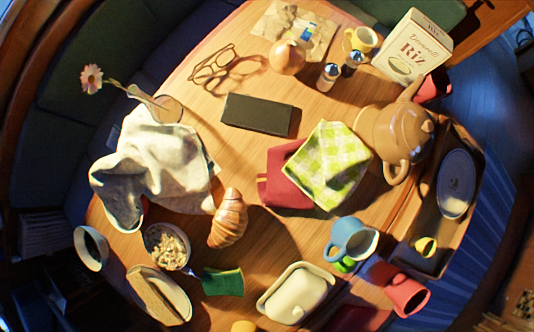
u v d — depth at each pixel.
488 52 1.450
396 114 0.300
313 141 0.387
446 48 0.259
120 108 0.691
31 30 0.231
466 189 0.351
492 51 1.468
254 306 0.302
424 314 0.756
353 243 0.306
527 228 0.761
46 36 0.278
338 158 0.367
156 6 0.639
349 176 0.360
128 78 0.741
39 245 0.347
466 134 0.355
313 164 0.371
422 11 0.621
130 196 0.280
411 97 0.344
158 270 0.297
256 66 0.438
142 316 0.744
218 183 0.374
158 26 0.725
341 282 0.321
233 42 0.453
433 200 0.357
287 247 0.344
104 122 0.677
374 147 0.351
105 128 0.668
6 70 0.178
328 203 0.357
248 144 0.395
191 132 0.387
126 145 0.343
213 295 0.280
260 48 0.450
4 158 0.211
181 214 0.354
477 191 0.335
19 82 0.234
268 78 0.431
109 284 0.794
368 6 0.818
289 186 0.359
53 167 0.469
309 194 0.361
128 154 0.297
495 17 0.396
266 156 0.390
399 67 0.388
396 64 0.387
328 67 0.347
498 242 0.865
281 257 0.338
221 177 0.377
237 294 0.288
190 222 0.351
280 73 0.393
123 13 0.516
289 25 0.465
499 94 1.300
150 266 0.314
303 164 0.365
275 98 0.420
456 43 0.684
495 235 0.897
